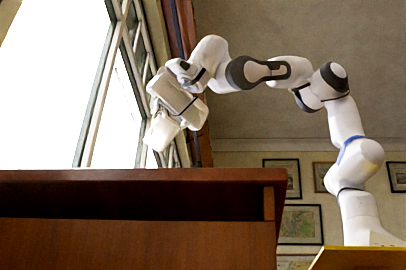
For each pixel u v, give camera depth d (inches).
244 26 160.20
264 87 188.87
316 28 158.80
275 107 200.20
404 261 42.77
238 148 225.04
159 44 128.82
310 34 161.53
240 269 26.80
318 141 220.24
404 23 153.04
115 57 93.41
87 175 30.97
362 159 48.88
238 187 30.28
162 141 45.29
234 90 49.38
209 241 27.98
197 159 193.30
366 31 158.07
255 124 212.11
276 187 30.03
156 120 45.47
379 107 195.60
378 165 48.80
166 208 33.72
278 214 33.71
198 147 173.57
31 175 31.41
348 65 174.17
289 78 53.98
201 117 49.04
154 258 27.66
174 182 30.18
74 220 29.62
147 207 33.74
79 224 29.42
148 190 31.30
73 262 27.93
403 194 203.35
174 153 176.03
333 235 195.60
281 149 222.63
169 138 45.59
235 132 218.62
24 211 35.77
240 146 225.04
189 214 34.45
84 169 31.28
